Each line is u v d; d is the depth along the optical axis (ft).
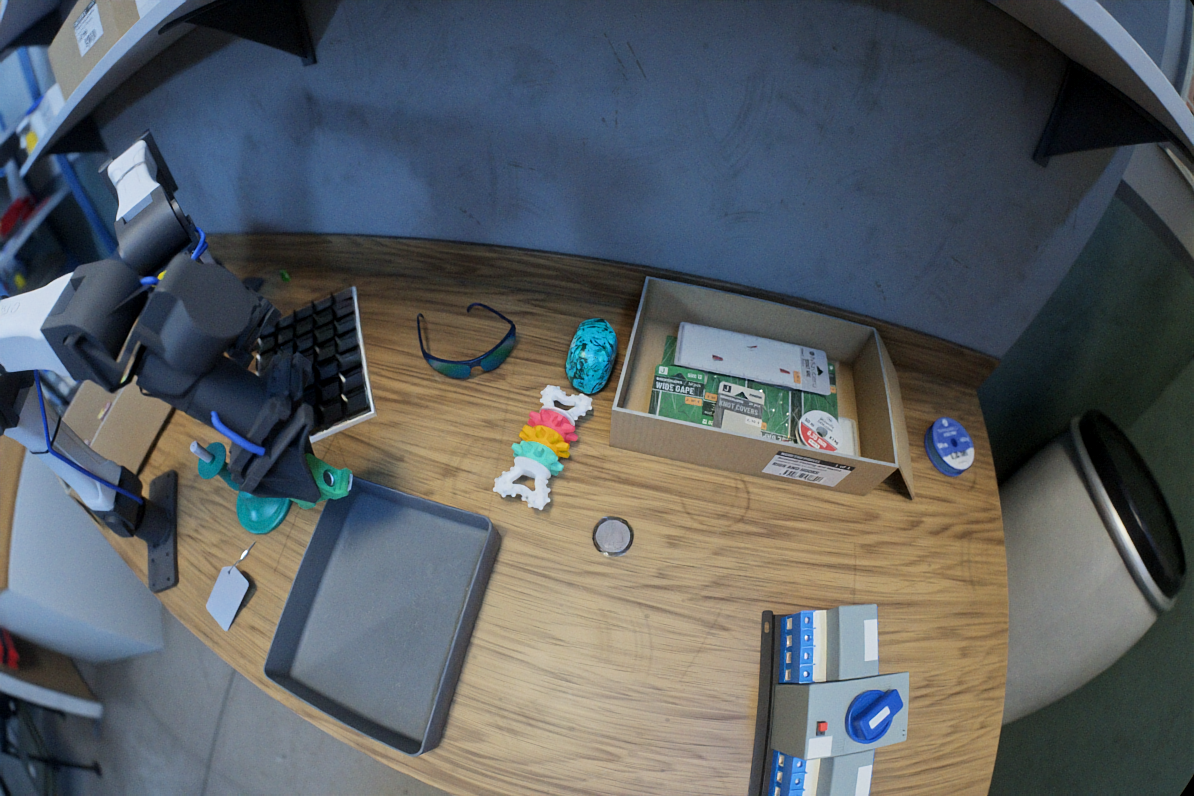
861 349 1.864
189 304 0.638
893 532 1.486
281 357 1.065
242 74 1.430
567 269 2.118
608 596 1.437
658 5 1.058
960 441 1.620
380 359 2.068
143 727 2.460
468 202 1.943
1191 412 0.768
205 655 3.286
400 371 2.021
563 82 1.374
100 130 1.684
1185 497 0.725
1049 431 1.914
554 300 2.257
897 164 1.218
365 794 2.695
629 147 1.539
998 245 1.244
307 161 1.884
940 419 1.696
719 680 1.243
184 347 0.670
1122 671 0.801
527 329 2.146
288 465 1.065
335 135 1.729
